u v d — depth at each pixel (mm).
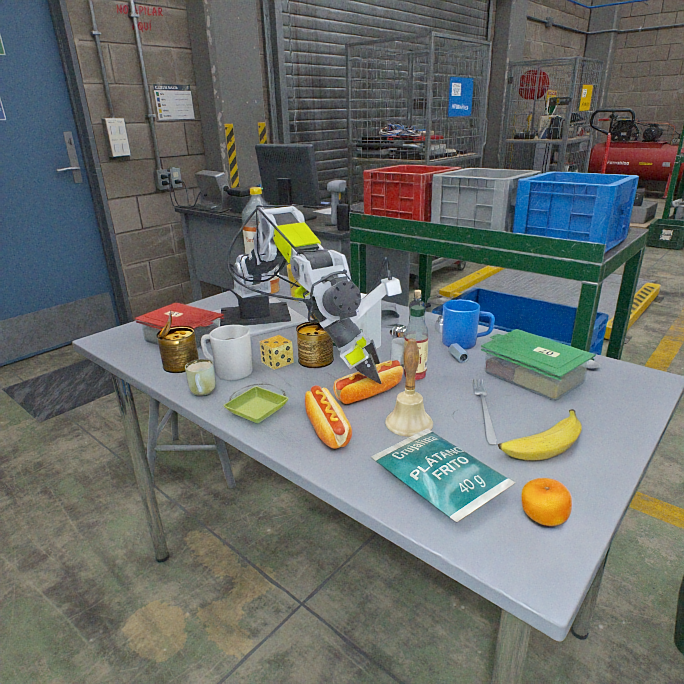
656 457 1934
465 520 668
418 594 1415
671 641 1270
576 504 689
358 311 946
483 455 792
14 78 2518
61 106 2705
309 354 1069
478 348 1148
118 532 1659
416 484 693
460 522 665
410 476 705
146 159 3029
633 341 2890
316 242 982
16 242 2706
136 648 1292
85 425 2249
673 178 4755
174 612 1384
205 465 1966
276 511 1727
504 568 596
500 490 685
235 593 1434
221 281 2971
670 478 1823
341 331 929
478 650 1263
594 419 875
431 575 1471
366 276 2425
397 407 856
